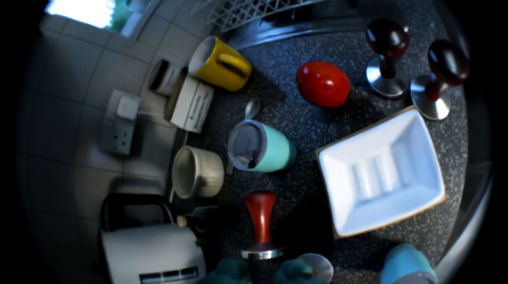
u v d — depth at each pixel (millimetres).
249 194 206
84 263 231
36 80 127
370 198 133
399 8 125
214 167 288
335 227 130
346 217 133
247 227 250
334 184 143
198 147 371
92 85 259
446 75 55
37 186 150
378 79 149
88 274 230
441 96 91
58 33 137
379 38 92
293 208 210
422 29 107
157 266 190
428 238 87
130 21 389
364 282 120
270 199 205
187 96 322
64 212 210
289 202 216
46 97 161
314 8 239
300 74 170
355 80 182
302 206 203
